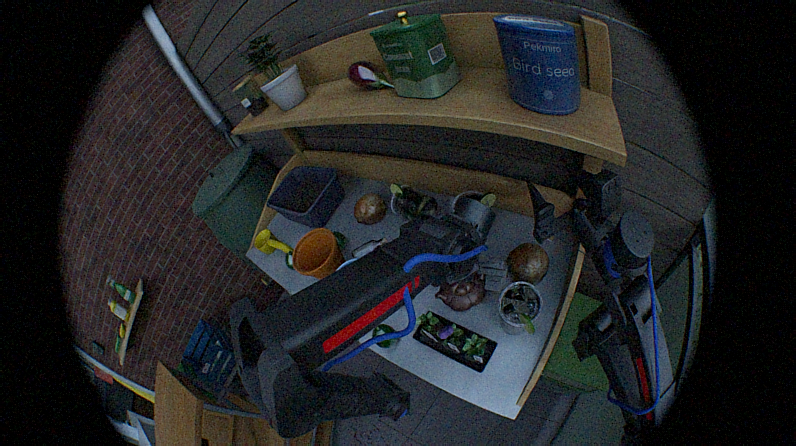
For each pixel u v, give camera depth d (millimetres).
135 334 939
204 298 1432
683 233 259
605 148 195
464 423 1056
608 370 252
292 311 196
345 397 254
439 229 306
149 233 1020
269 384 144
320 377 259
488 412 1044
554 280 500
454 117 307
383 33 280
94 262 644
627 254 184
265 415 169
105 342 669
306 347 178
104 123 516
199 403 553
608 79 206
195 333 1327
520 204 596
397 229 748
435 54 296
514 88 261
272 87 509
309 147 1033
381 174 848
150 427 752
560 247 532
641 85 175
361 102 429
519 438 878
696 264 204
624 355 234
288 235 919
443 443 1022
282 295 1991
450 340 437
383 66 481
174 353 1229
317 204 800
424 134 644
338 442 1189
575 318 627
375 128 725
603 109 221
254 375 193
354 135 807
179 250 1226
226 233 1067
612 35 149
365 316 222
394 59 316
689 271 230
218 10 443
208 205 937
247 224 1073
